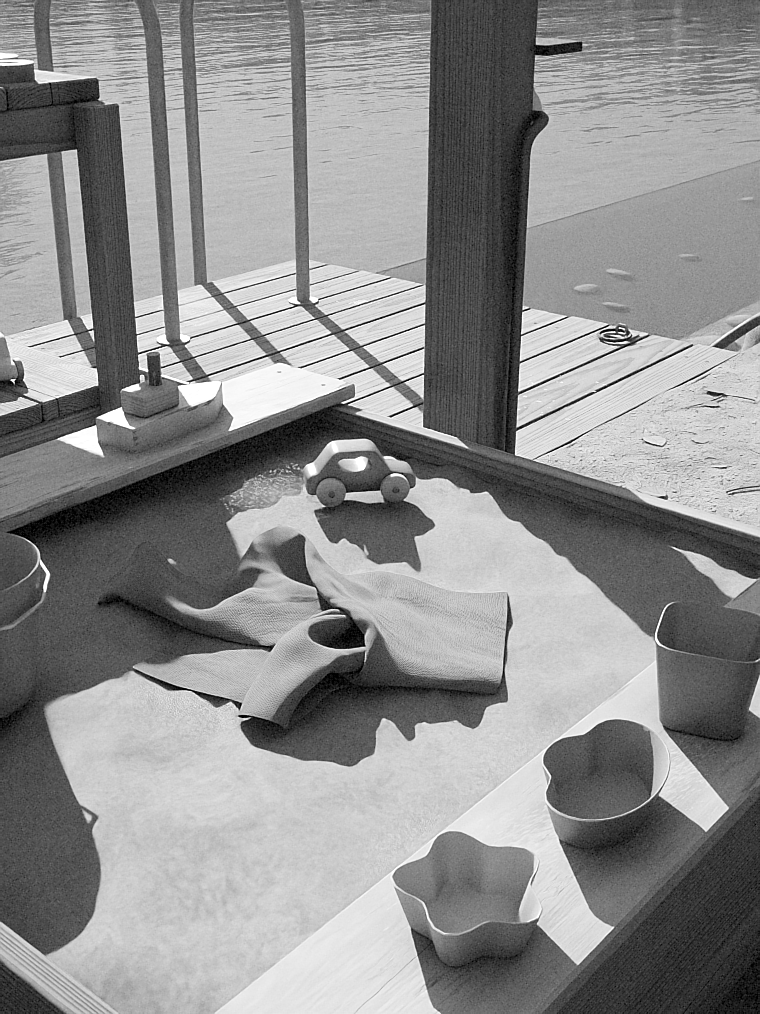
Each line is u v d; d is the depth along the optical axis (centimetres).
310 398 168.1
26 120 169.6
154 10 251.5
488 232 156.2
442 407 168.9
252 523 146.1
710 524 139.6
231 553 141.4
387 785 102.8
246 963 85.3
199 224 321.8
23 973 79.8
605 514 148.2
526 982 76.3
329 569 127.8
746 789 93.2
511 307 164.5
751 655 101.7
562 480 150.7
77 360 266.8
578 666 120.2
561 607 129.3
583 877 84.6
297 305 305.3
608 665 118.8
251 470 160.9
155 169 263.2
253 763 104.4
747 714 98.3
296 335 283.1
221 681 115.9
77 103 173.9
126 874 92.4
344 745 107.0
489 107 149.8
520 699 113.7
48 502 138.7
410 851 95.3
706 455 220.6
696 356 270.7
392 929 80.2
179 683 116.0
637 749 94.2
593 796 92.1
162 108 258.1
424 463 163.6
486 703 113.1
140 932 87.5
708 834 88.9
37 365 199.3
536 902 77.5
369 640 113.5
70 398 187.5
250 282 323.8
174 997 82.6
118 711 110.5
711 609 102.2
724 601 130.1
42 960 80.8
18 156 170.1
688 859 86.8
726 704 96.6
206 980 83.3
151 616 125.9
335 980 76.4
